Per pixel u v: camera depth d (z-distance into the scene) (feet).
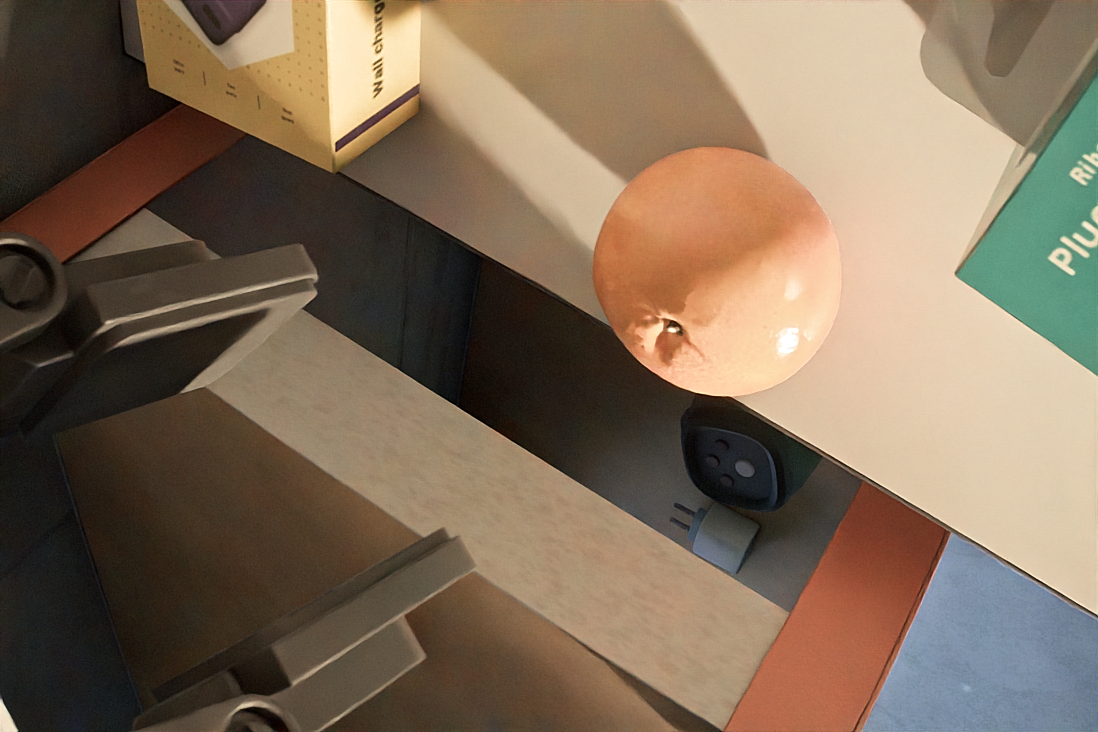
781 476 2.146
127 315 0.412
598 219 1.090
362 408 1.197
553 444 3.025
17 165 1.325
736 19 0.872
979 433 0.970
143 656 2.036
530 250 1.170
